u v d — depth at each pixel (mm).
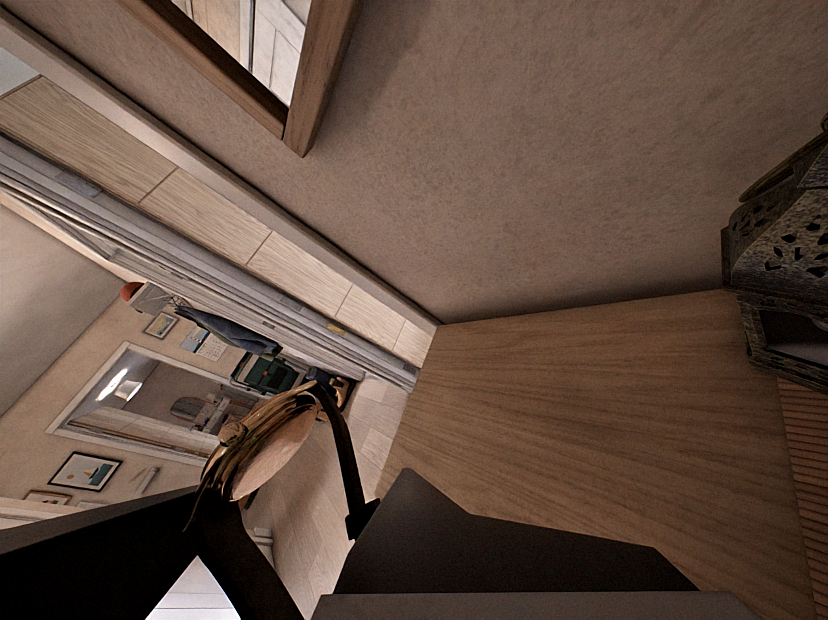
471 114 187
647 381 216
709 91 136
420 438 384
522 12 137
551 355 293
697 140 154
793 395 157
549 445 247
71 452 2579
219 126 290
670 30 124
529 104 169
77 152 864
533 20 138
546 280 310
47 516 1595
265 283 1187
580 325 286
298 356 3047
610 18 128
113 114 315
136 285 1855
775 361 159
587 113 162
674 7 119
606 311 272
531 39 144
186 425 6396
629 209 203
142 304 1937
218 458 62
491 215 257
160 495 66
